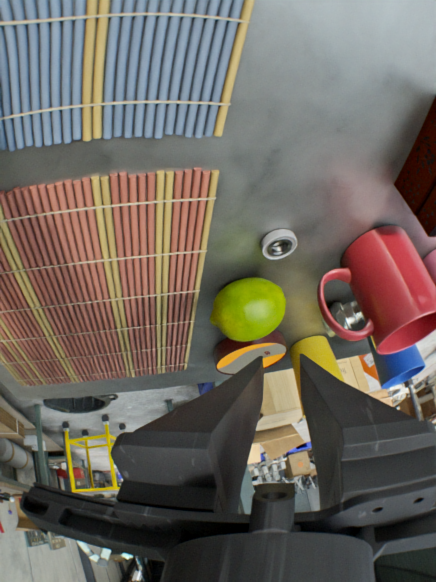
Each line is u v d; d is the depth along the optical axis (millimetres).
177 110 188
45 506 102
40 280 283
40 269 272
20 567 2296
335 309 415
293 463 7685
